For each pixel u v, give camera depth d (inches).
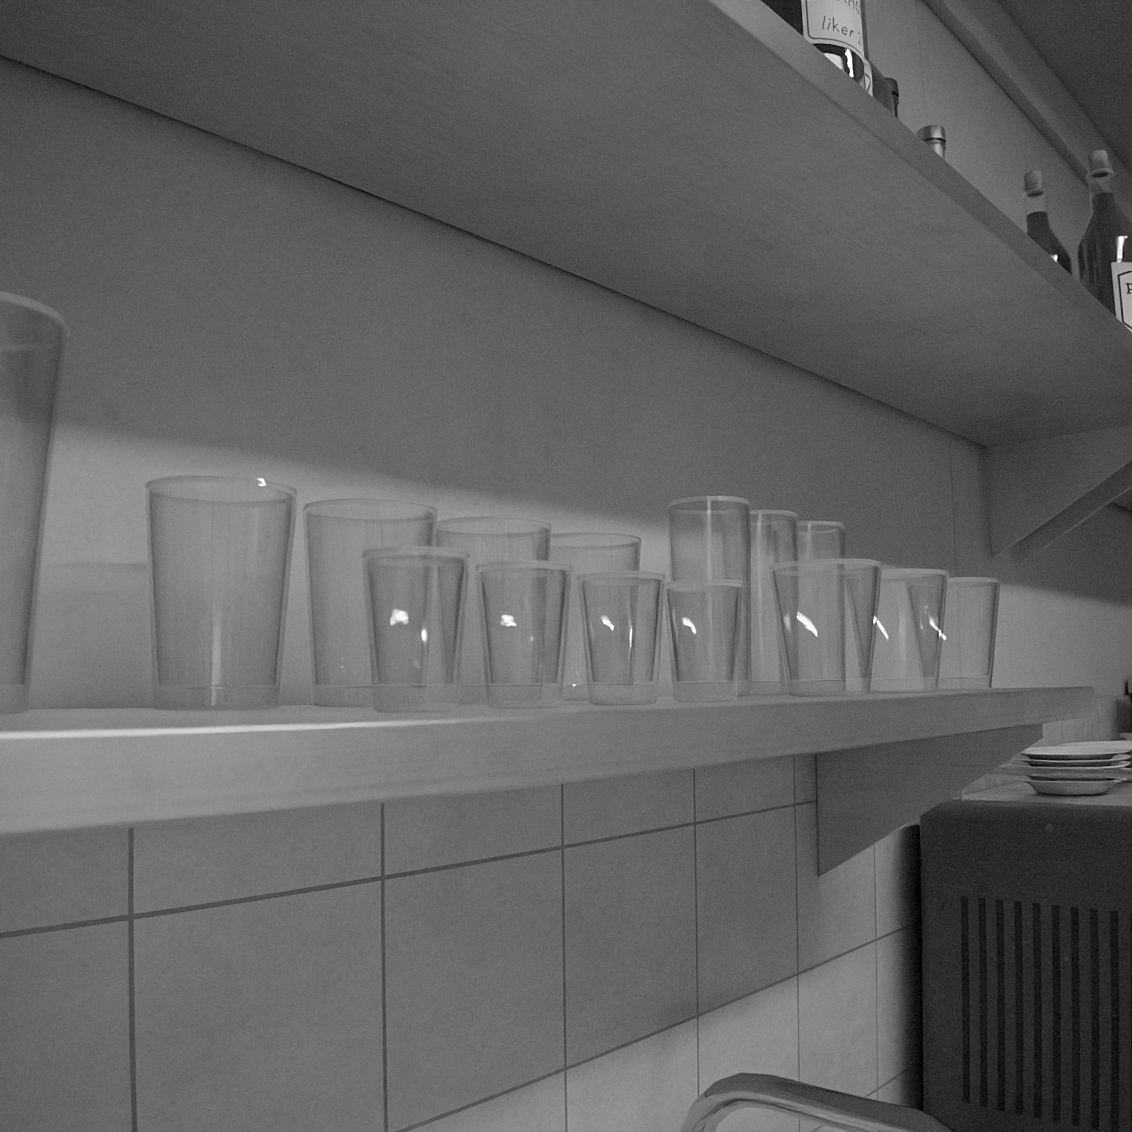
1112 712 66.70
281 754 11.34
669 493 33.12
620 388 31.72
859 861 39.88
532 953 26.78
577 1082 27.59
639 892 30.11
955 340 36.05
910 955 42.60
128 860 19.24
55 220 19.36
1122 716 68.44
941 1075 39.74
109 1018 18.64
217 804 10.73
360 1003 22.78
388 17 17.92
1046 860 37.84
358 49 18.86
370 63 19.33
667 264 29.36
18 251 18.80
